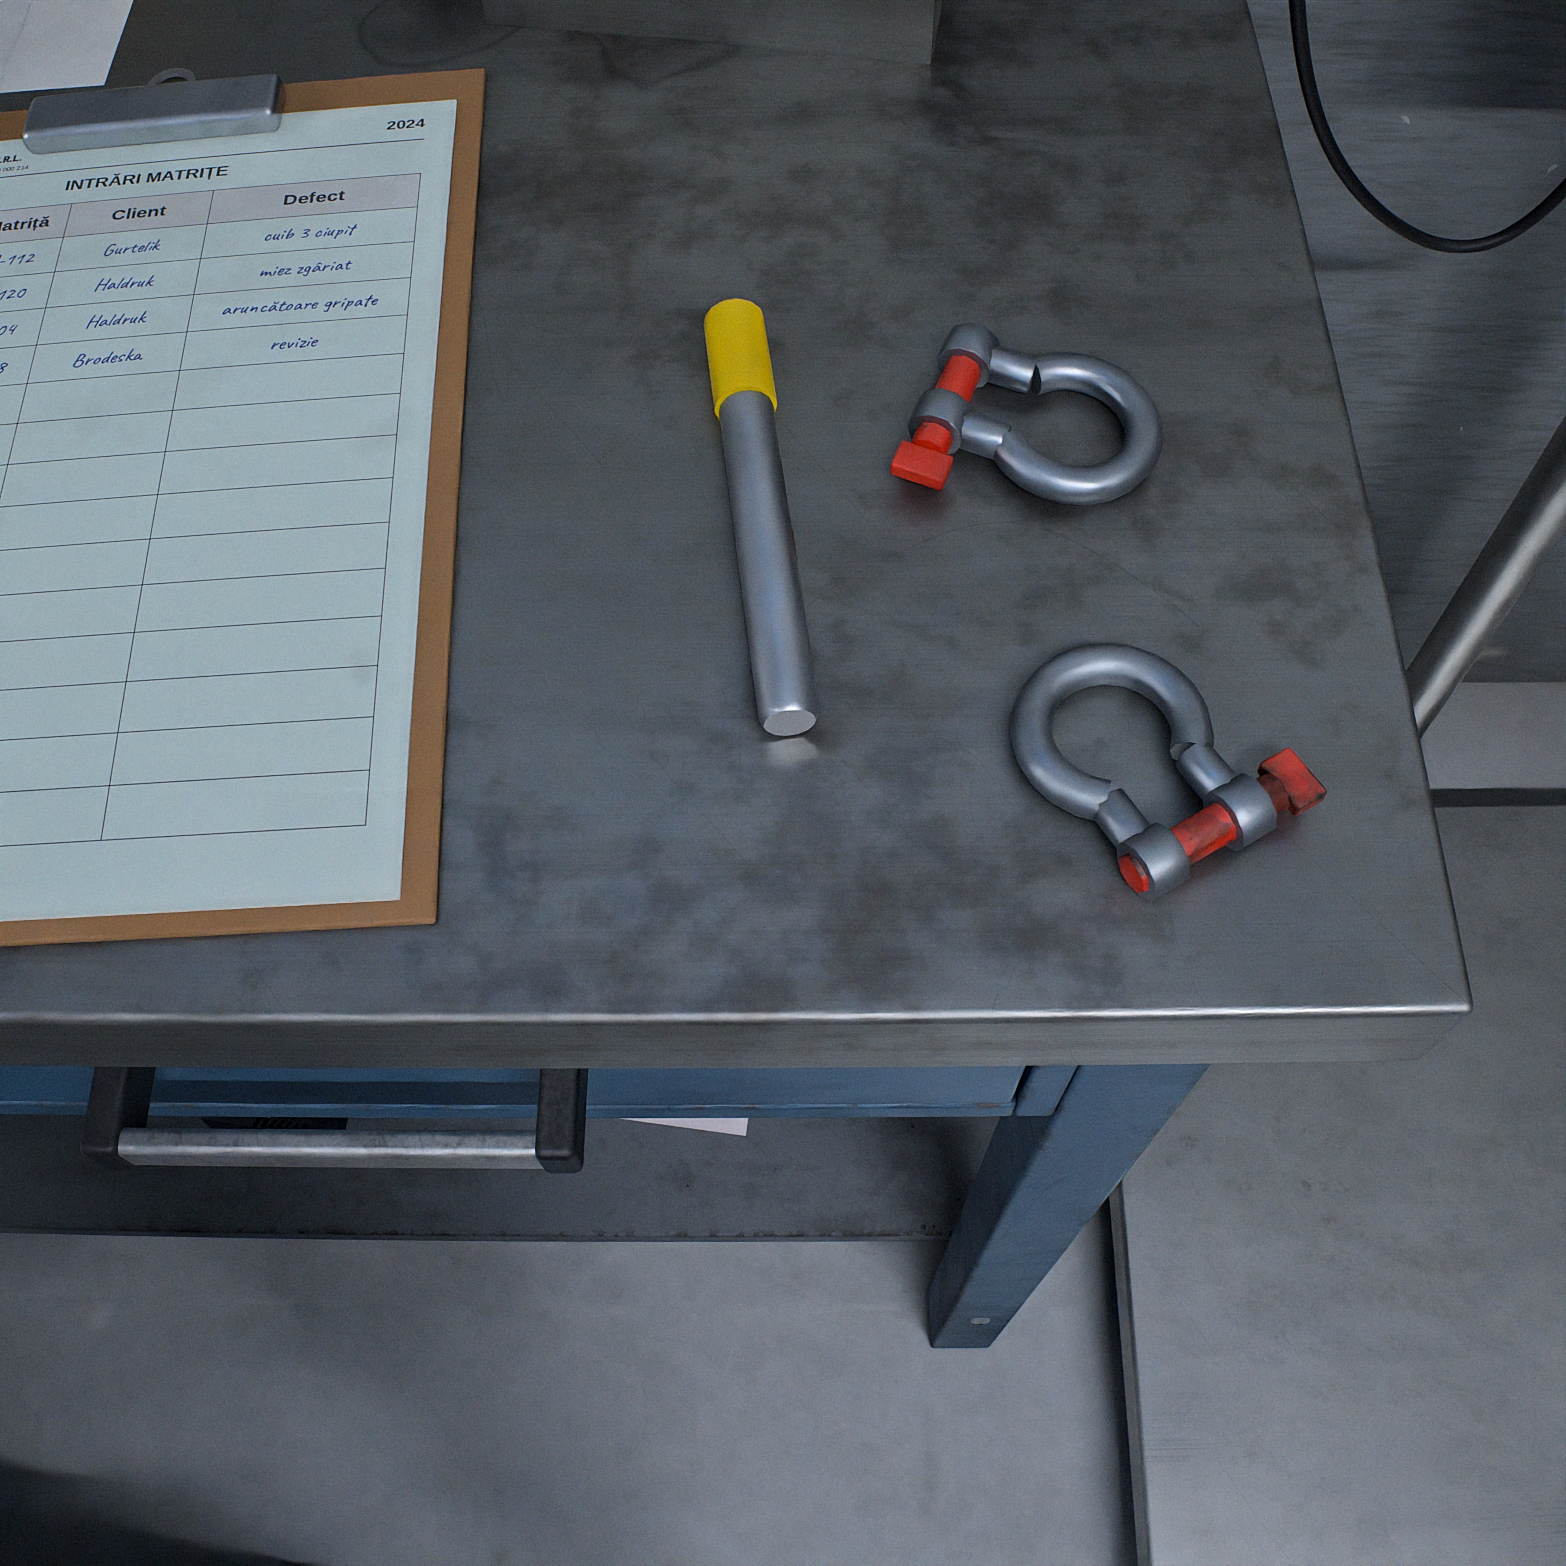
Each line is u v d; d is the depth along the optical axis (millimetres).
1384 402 1049
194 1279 1181
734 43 530
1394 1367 1038
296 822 394
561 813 398
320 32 541
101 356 468
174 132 506
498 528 439
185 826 395
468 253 484
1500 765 1349
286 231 490
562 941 382
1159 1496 1007
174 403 458
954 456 446
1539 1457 1007
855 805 397
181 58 538
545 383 463
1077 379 446
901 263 481
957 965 377
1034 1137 607
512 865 392
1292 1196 1092
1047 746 390
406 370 461
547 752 406
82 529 438
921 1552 1083
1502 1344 1041
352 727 406
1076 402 454
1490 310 968
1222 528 433
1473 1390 1029
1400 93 822
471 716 412
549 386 462
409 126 510
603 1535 1093
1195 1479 1011
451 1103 546
